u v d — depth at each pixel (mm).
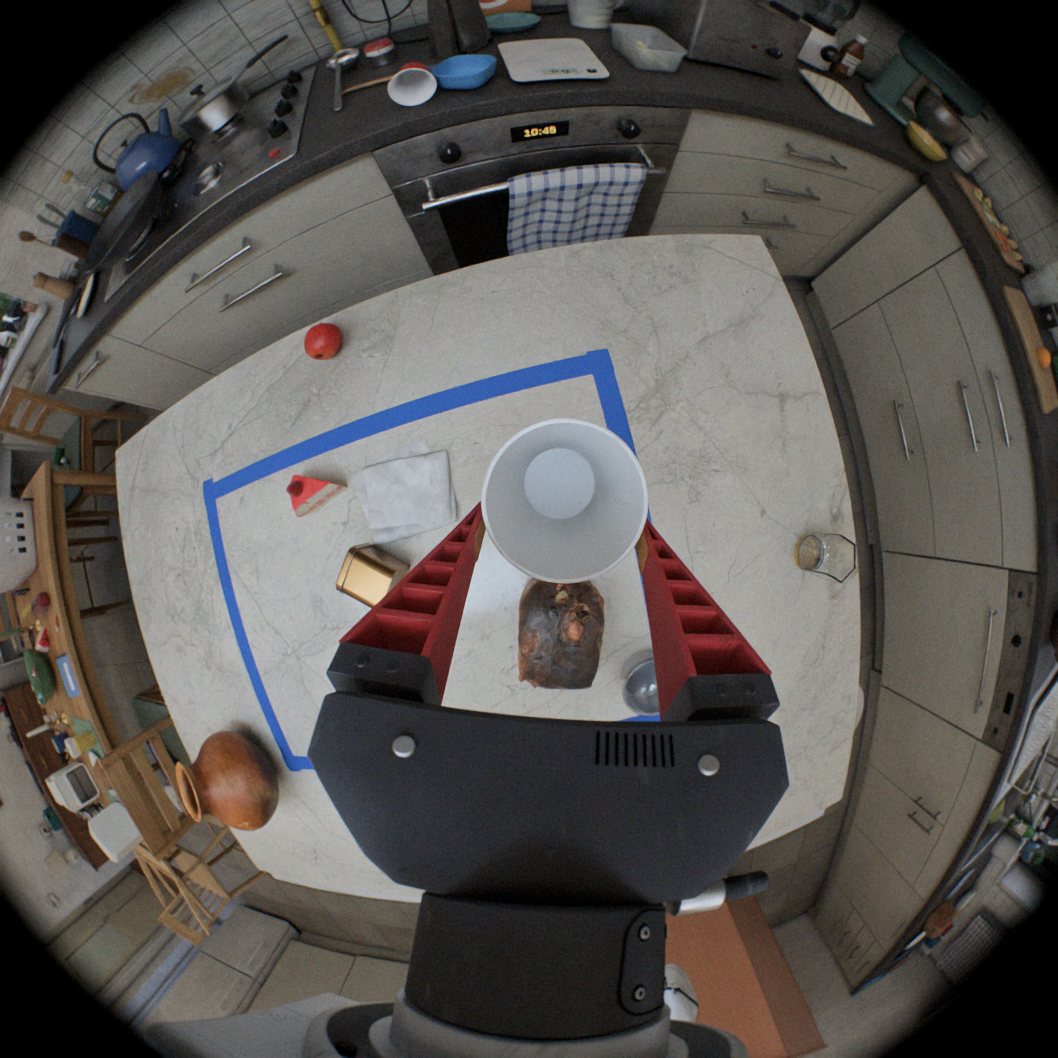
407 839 64
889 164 349
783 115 325
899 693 984
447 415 590
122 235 304
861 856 994
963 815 466
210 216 388
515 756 83
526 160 521
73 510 1019
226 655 641
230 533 625
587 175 525
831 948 887
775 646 579
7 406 522
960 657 673
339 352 594
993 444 490
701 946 904
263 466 613
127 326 515
